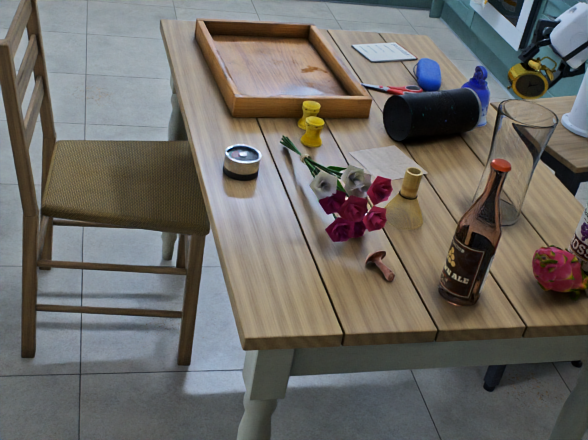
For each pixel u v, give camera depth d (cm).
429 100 178.4
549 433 219.2
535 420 222.4
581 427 159.4
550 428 220.8
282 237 144.0
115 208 196.5
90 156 214.5
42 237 219.5
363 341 127.0
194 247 198.4
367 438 208.1
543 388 233.5
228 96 181.7
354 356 136.6
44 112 215.6
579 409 157.6
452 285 133.4
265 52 208.9
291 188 158.1
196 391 212.7
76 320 228.0
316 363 135.6
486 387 228.7
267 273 134.8
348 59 216.5
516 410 224.5
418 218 152.7
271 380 132.5
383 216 141.1
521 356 146.2
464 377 232.4
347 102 184.5
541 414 224.7
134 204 199.1
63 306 207.0
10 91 172.0
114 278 245.4
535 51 168.5
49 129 218.5
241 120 178.5
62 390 206.2
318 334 124.3
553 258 136.1
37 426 195.8
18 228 258.7
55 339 220.7
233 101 177.6
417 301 134.6
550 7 362.8
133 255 256.0
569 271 136.9
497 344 142.9
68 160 211.2
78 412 201.2
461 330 130.5
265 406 136.2
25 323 207.0
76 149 216.3
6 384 205.1
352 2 487.0
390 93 201.8
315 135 172.6
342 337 125.8
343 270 138.6
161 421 202.7
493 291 140.0
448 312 133.4
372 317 129.4
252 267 135.5
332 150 173.3
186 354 217.6
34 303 204.0
